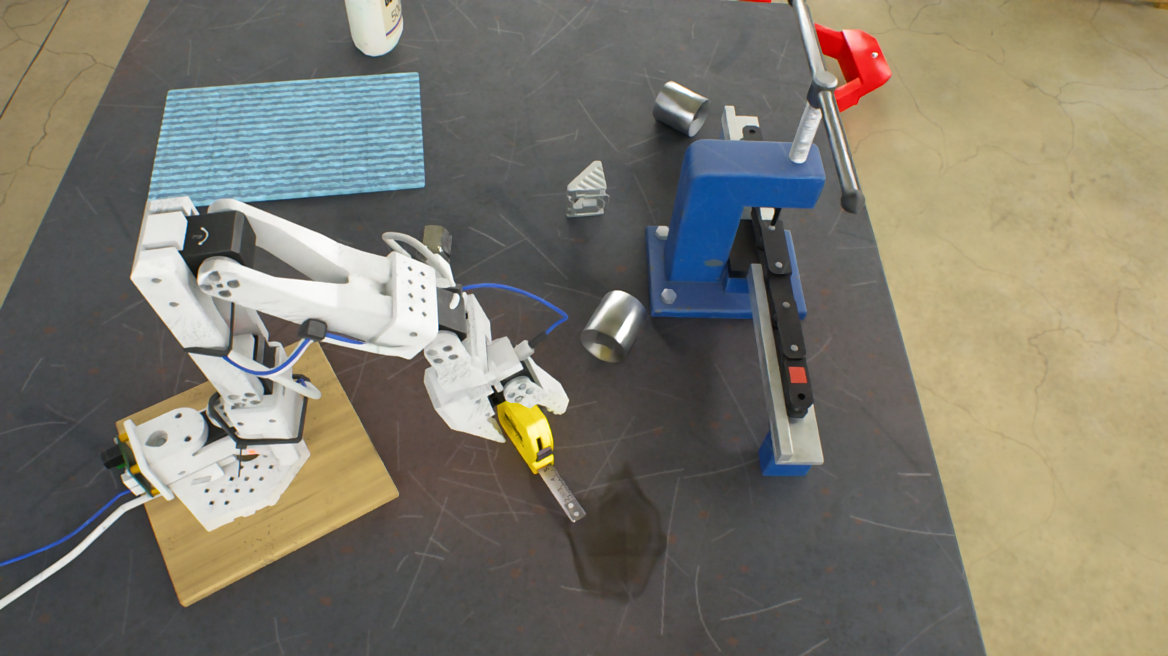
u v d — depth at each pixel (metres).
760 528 0.625
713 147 0.642
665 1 1.001
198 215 0.428
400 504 0.620
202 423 0.556
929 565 0.616
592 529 0.616
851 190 0.519
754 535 0.622
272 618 0.567
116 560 0.582
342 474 0.620
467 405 0.563
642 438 0.663
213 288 0.418
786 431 0.609
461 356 0.504
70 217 0.758
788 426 0.612
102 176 0.789
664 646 0.572
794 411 0.626
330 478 0.617
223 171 0.795
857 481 0.652
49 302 0.703
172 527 0.589
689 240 0.690
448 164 0.823
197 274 0.425
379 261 0.485
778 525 0.628
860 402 0.694
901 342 0.732
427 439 0.651
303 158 0.811
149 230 0.412
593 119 0.873
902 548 0.623
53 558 0.580
